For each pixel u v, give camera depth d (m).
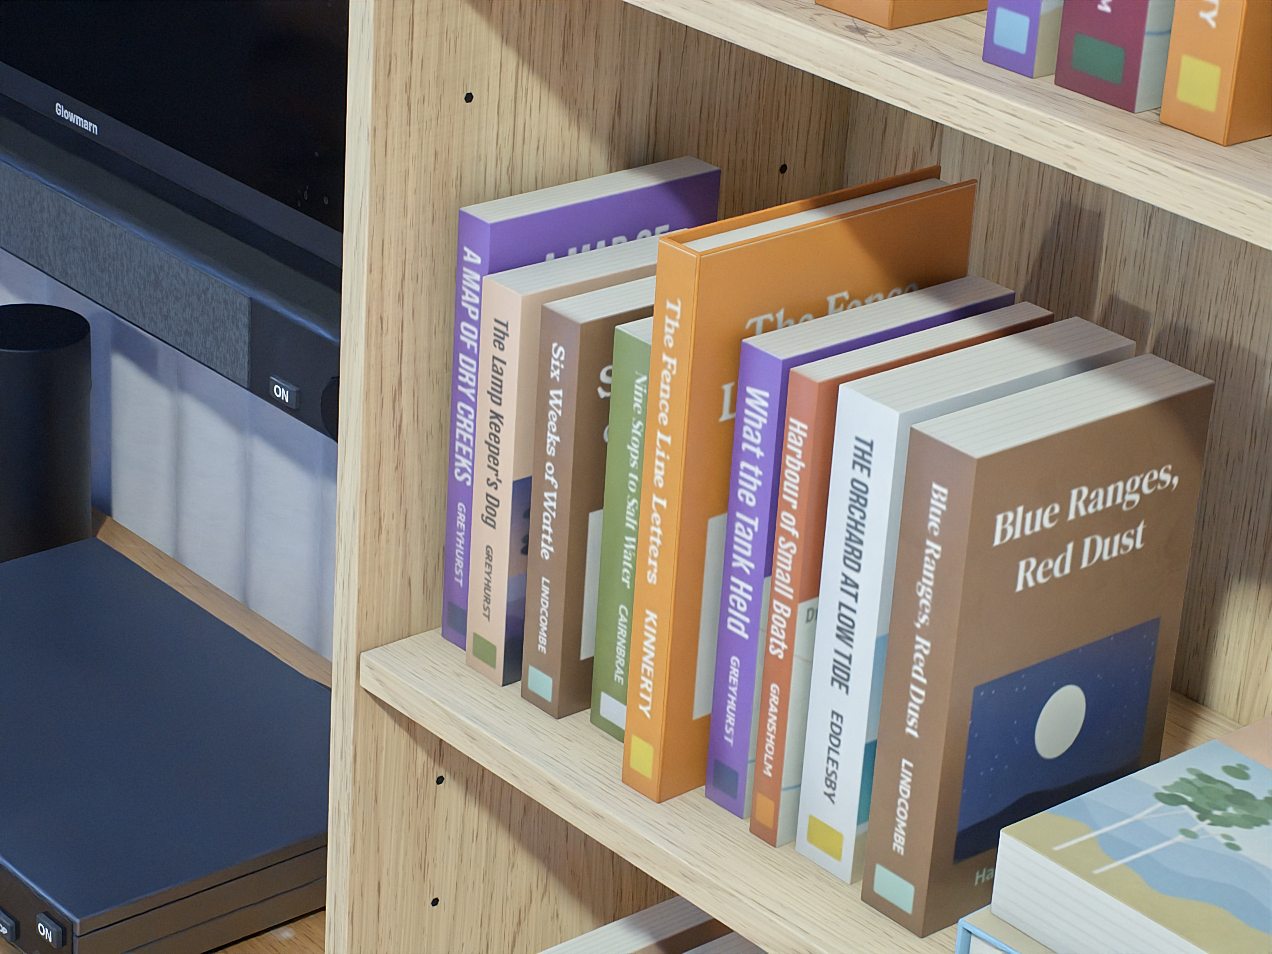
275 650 1.964
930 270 1.294
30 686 1.797
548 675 1.350
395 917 1.474
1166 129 1.018
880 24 1.099
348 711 1.411
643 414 1.278
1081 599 1.206
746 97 1.436
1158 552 1.228
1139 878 1.138
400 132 1.310
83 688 1.799
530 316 1.310
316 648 1.989
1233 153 1.000
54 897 1.604
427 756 1.450
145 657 1.836
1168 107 1.019
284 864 1.666
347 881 1.445
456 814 1.476
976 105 1.046
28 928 1.625
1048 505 1.172
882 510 1.185
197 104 1.780
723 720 1.283
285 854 1.664
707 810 1.294
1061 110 1.029
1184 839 1.164
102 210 1.895
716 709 1.284
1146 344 1.380
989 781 1.209
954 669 1.170
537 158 1.365
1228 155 0.998
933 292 1.278
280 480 1.976
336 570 1.393
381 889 1.461
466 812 1.480
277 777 1.723
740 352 1.233
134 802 1.691
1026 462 1.154
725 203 1.451
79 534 2.053
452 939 1.505
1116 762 1.260
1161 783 1.200
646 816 1.287
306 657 1.958
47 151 1.972
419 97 1.310
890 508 1.183
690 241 1.222
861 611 1.207
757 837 1.277
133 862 1.637
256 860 1.652
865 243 1.261
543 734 1.342
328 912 1.463
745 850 1.268
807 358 1.215
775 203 1.473
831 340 1.226
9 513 2.024
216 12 1.745
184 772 1.722
